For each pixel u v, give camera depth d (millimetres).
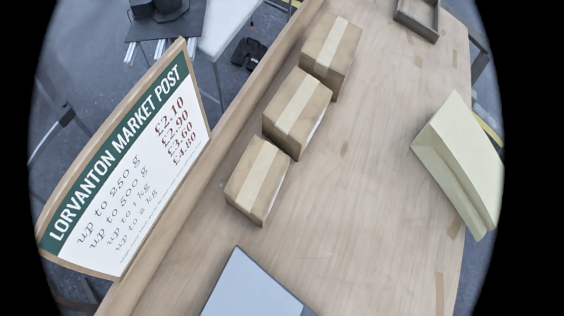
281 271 521
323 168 631
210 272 515
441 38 907
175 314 476
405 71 801
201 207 576
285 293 465
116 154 291
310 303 495
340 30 720
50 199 222
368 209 586
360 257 537
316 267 527
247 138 662
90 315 1038
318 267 527
